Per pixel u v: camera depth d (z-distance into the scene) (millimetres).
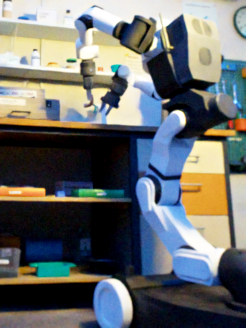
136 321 1628
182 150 1843
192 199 2180
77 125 2100
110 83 2917
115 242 2369
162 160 1854
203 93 1732
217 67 1808
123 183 2317
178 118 1751
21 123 2038
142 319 1601
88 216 2707
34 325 1774
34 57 2710
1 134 2365
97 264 2111
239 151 3069
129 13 3132
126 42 1837
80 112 2861
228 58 3238
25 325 1772
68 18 2814
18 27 2723
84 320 1857
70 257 2622
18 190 2020
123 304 1625
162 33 1854
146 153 2182
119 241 2317
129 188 2151
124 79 2325
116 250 2348
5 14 2709
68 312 1982
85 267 2278
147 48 1864
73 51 2956
